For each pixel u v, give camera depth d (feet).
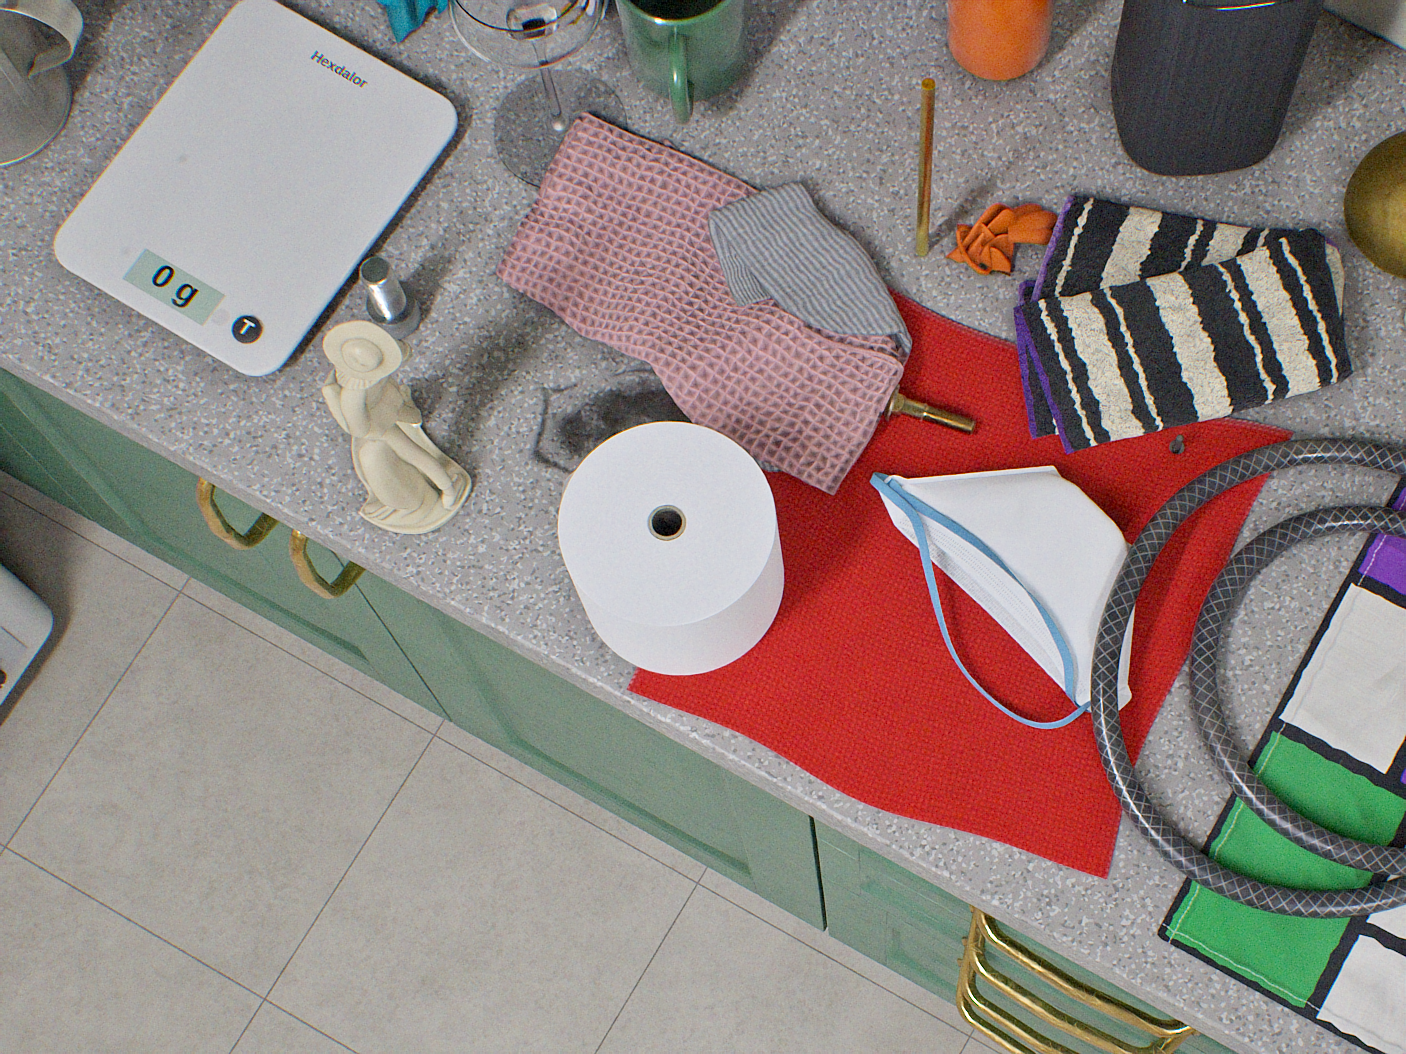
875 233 4.731
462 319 4.679
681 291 4.625
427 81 4.821
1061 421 4.565
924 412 4.576
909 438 4.610
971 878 4.379
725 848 6.518
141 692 7.569
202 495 4.963
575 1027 7.284
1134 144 4.704
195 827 7.451
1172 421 4.564
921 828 4.404
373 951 7.346
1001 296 4.695
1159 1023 4.665
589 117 4.766
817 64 4.833
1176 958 4.339
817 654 4.492
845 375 4.606
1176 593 4.524
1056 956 5.290
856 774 4.426
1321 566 4.544
